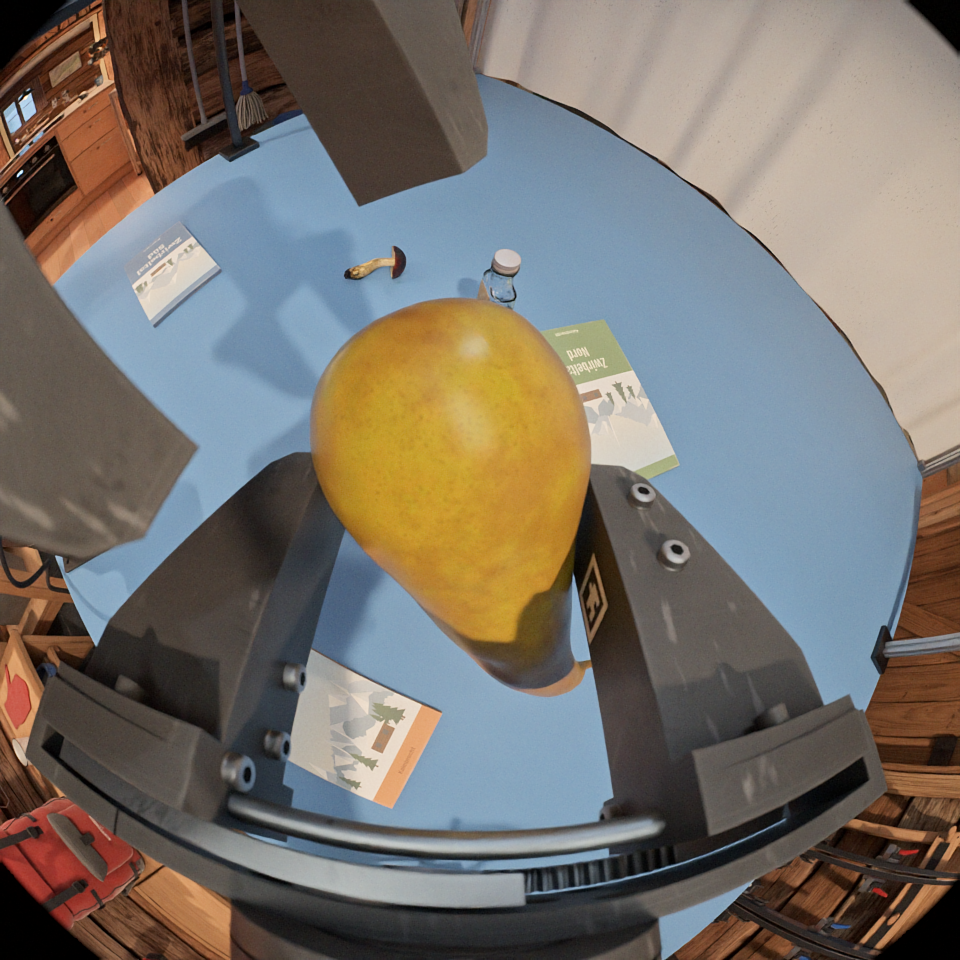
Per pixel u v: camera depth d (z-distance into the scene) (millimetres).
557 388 73
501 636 89
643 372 418
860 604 385
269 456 329
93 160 1140
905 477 489
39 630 664
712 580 70
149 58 515
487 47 581
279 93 1305
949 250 245
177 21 431
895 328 446
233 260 385
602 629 77
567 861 251
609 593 76
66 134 727
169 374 332
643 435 387
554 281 437
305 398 350
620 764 56
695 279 491
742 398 437
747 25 237
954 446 419
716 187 583
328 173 453
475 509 67
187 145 1100
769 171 456
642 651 58
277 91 1283
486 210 462
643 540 78
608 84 540
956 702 402
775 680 50
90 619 242
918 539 957
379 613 307
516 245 447
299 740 256
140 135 862
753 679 51
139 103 701
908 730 547
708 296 485
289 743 54
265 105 1315
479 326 70
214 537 70
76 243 1313
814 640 358
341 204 433
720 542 374
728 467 402
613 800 55
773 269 560
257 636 55
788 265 567
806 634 358
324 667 280
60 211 1176
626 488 92
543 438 69
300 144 474
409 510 67
